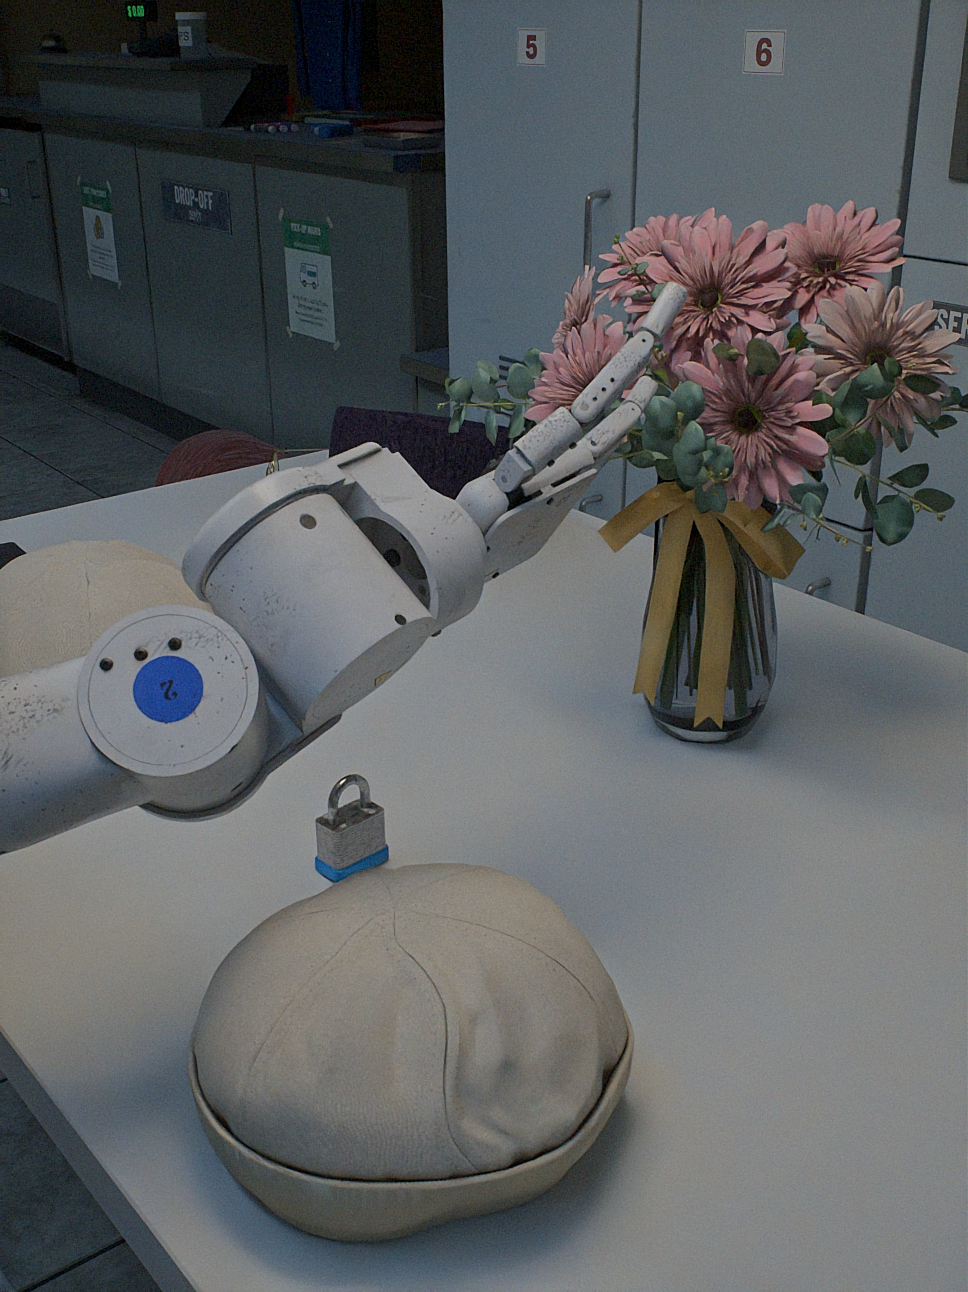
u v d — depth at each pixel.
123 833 0.918
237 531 0.631
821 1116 0.679
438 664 1.151
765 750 1.013
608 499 1.938
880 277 1.494
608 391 0.688
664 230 0.993
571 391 0.928
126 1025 0.744
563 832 0.915
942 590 1.536
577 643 1.187
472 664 1.150
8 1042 0.735
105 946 0.807
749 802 0.947
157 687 0.605
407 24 6.292
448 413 3.125
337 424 1.315
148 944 0.808
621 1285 0.590
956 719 1.055
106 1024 0.745
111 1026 0.743
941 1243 0.609
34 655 0.993
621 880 0.864
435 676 1.130
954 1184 0.639
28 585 1.020
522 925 0.632
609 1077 0.643
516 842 0.904
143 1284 1.459
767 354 0.832
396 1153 0.574
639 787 0.967
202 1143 0.666
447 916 0.628
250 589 0.631
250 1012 0.607
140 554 1.079
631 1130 0.671
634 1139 0.666
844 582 1.641
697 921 0.824
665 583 0.967
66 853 0.897
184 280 3.988
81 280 4.576
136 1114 0.684
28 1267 1.480
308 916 0.640
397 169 2.986
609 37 1.717
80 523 1.476
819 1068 0.709
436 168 3.042
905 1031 0.734
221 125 3.770
